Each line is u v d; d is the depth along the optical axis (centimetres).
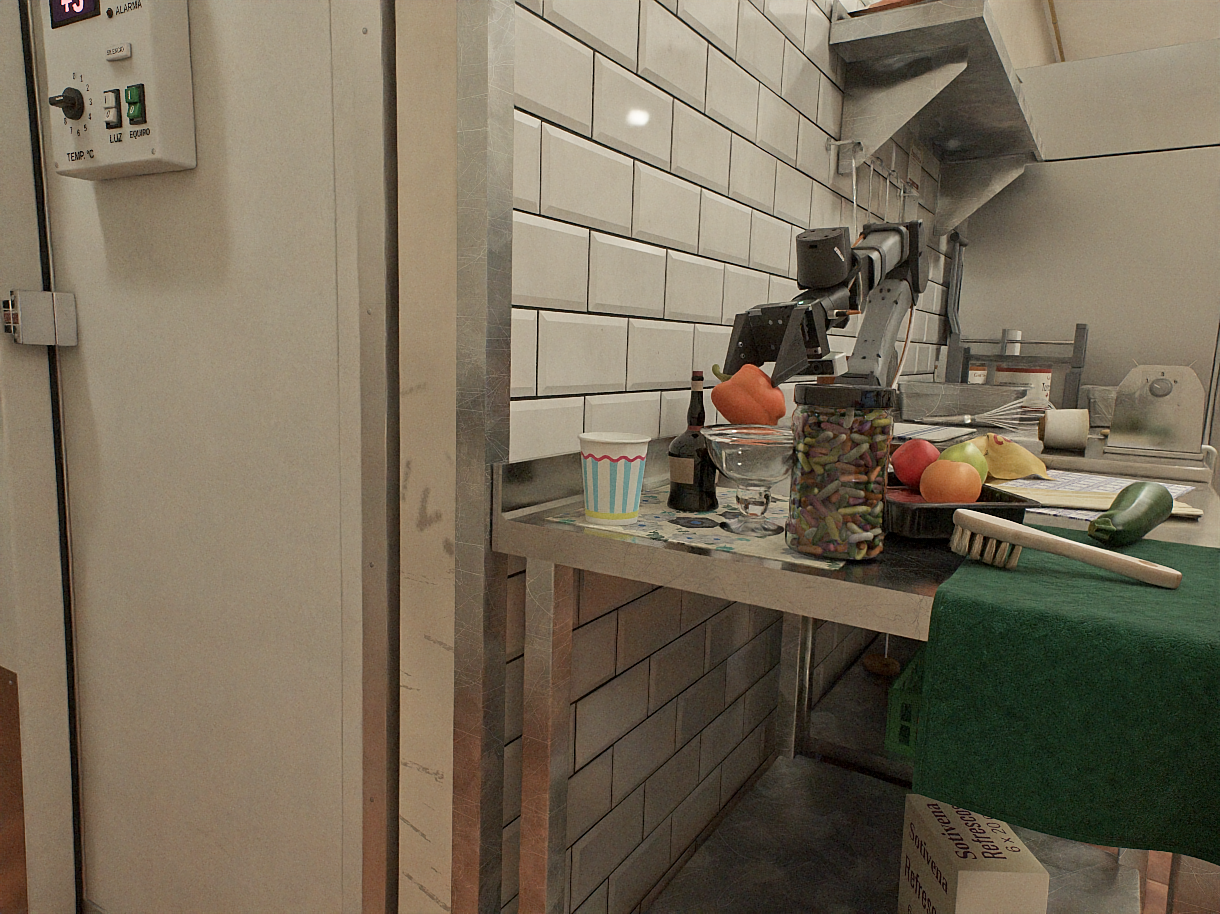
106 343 124.1
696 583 76.4
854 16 166.1
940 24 162.7
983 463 91.2
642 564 79.4
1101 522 81.2
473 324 86.1
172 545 120.4
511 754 97.2
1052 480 129.4
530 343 92.2
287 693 109.4
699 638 140.6
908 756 174.9
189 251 110.9
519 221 88.5
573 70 94.1
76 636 138.1
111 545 129.3
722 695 152.2
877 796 156.0
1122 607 63.2
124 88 105.9
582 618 108.0
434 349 89.7
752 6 133.4
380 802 101.2
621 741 120.9
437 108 86.0
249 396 107.4
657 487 111.5
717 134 126.9
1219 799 57.7
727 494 107.4
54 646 135.0
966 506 81.3
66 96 109.3
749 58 134.0
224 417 110.7
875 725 188.7
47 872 138.3
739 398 96.9
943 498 86.4
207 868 123.6
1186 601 65.5
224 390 110.1
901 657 231.3
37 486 130.5
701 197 125.3
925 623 65.8
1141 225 255.3
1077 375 216.1
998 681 62.2
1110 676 58.5
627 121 104.8
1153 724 57.8
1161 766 58.3
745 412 97.1
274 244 101.6
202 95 105.9
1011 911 105.3
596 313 104.0
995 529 72.5
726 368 103.1
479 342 85.9
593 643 110.7
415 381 91.7
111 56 105.4
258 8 98.5
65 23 110.9
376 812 101.8
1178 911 60.6
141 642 127.5
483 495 87.8
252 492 109.1
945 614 64.1
